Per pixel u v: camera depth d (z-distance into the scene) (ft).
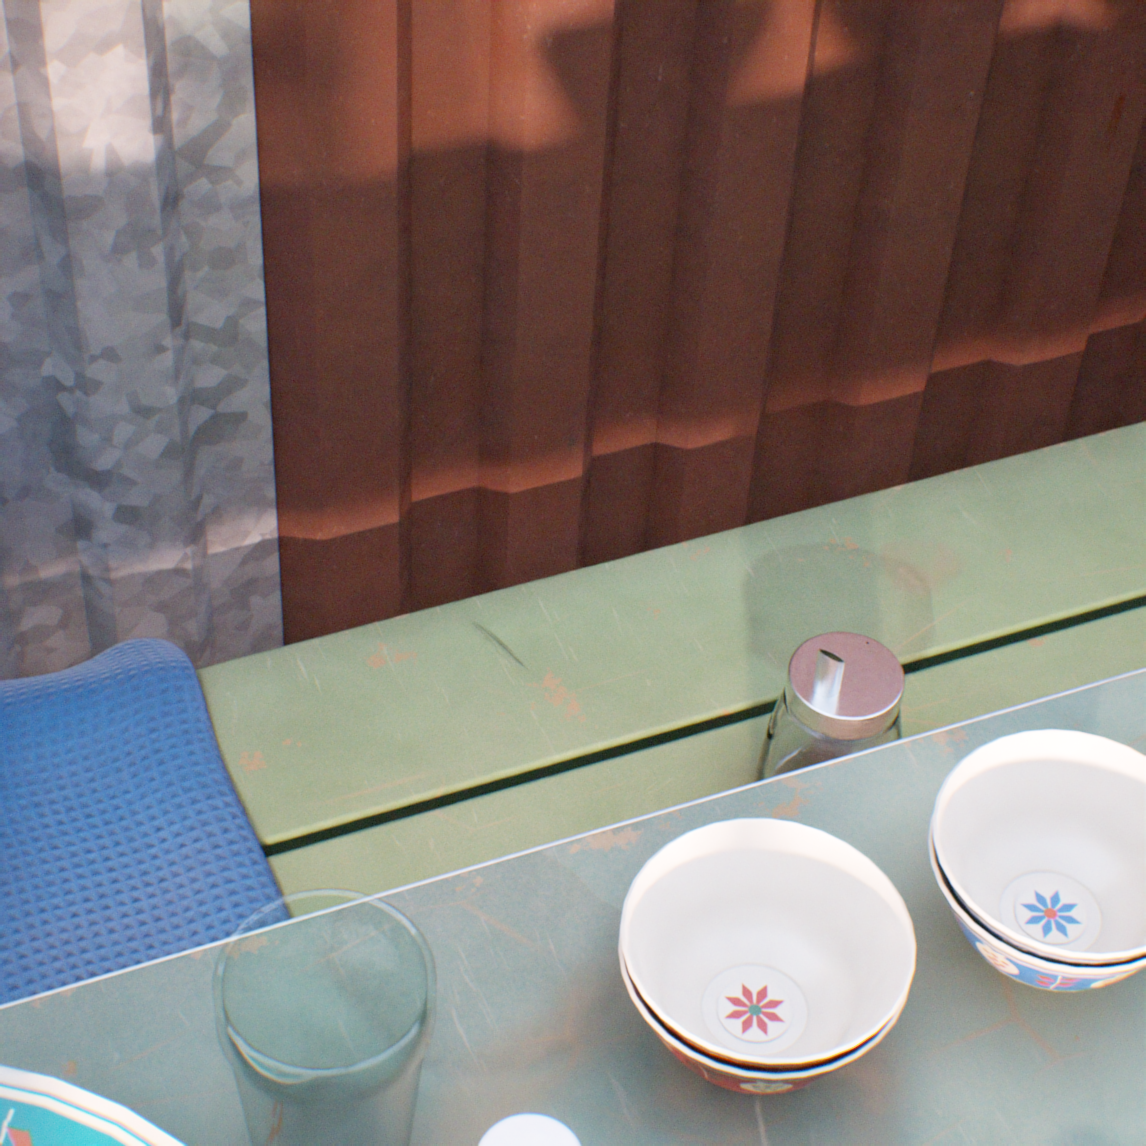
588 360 5.126
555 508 5.405
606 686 4.850
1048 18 5.038
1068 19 5.048
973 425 5.858
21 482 4.836
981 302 5.565
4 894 4.417
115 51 4.171
